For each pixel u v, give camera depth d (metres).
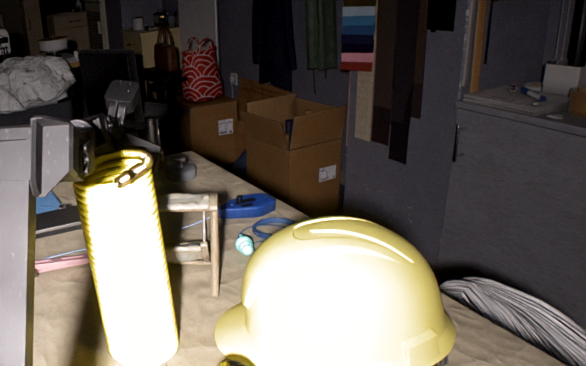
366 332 0.596
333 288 0.610
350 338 0.603
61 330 0.831
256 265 0.693
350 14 2.175
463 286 1.000
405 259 0.611
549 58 1.885
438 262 2.062
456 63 1.857
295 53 3.324
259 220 1.050
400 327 0.591
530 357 0.629
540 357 0.626
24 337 0.390
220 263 0.927
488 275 1.853
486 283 1.001
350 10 2.171
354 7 2.156
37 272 0.996
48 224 1.149
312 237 0.660
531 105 1.627
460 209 1.922
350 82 2.389
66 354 0.776
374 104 2.181
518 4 1.811
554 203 1.581
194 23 4.281
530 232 1.674
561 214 1.566
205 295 0.864
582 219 1.506
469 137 1.833
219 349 0.730
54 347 0.795
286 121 2.707
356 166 2.455
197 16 4.211
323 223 0.674
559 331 0.893
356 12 2.155
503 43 1.847
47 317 0.869
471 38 1.798
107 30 5.503
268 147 2.692
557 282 1.611
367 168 2.389
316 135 2.552
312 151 2.582
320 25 2.924
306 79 3.273
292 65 3.239
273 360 0.665
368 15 2.124
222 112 3.553
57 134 0.434
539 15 1.846
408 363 0.591
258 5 3.417
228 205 1.107
